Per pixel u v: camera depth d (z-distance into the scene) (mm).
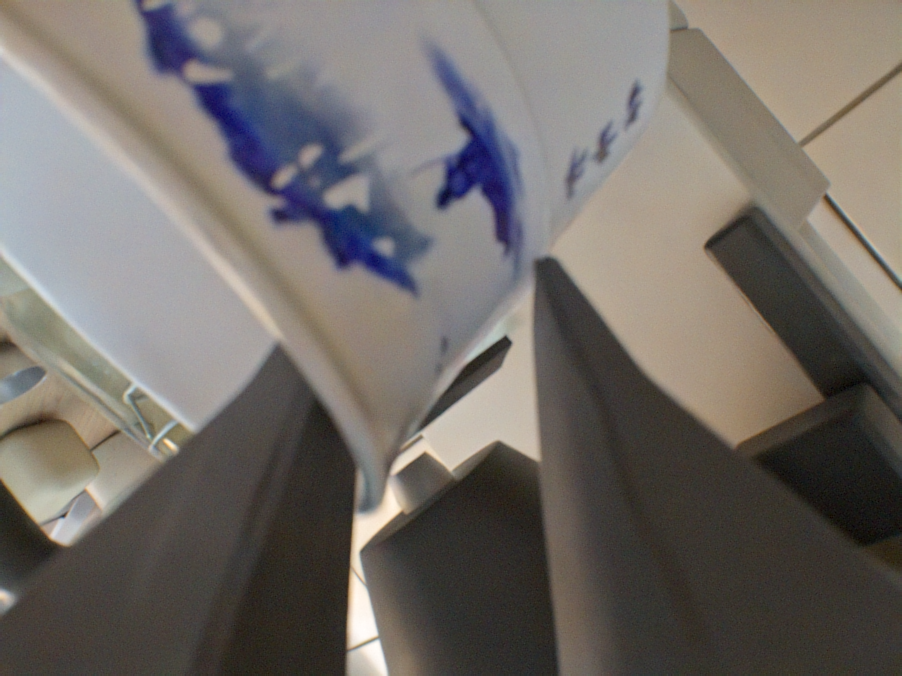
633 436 60
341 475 82
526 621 168
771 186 231
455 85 74
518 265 92
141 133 54
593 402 65
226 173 59
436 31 73
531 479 193
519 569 174
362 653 853
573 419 72
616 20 93
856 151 384
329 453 75
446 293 79
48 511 523
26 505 496
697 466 57
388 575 186
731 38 397
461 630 172
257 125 61
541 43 83
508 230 85
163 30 60
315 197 64
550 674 162
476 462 199
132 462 679
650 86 106
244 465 58
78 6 58
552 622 167
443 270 77
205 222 55
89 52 56
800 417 213
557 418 80
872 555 213
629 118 105
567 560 79
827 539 50
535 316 93
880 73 365
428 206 73
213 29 62
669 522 52
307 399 67
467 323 87
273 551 55
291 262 61
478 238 81
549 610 169
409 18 71
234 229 57
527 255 92
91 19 58
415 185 72
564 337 75
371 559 192
